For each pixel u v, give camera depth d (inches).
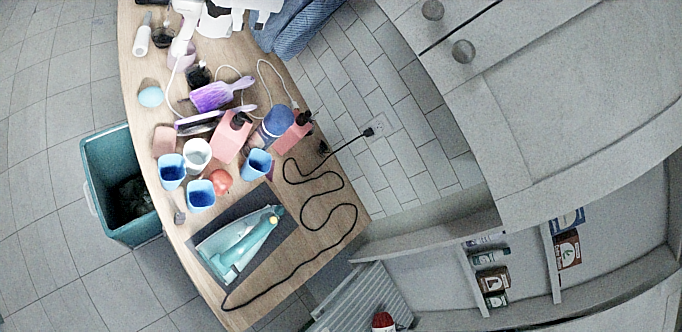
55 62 27.96
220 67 28.45
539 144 10.50
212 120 22.93
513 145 11.32
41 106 24.38
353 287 29.45
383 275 33.74
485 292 25.51
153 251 39.85
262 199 26.01
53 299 16.10
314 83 34.85
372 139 31.70
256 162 25.77
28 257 14.12
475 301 28.75
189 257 18.34
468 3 10.16
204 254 17.58
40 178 22.51
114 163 28.47
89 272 26.67
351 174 36.08
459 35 11.23
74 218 28.04
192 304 40.73
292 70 36.69
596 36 6.19
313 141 35.01
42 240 19.24
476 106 12.06
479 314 27.10
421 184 29.54
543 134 10.20
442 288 31.88
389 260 36.69
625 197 12.61
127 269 33.82
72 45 32.74
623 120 6.38
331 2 24.70
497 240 24.77
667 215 7.17
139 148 18.38
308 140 34.43
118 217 32.53
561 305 17.50
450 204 28.13
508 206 12.37
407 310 33.91
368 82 29.54
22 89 17.98
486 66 10.94
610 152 7.27
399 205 32.57
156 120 20.53
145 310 32.65
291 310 55.71
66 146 30.09
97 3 39.55
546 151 10.31
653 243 8.88
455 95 12.62
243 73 31.01
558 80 8.74
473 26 10.54
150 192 17.96
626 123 6.26
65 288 20.11
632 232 11.85
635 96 5.36
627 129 6.28
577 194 9.22
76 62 34.12
